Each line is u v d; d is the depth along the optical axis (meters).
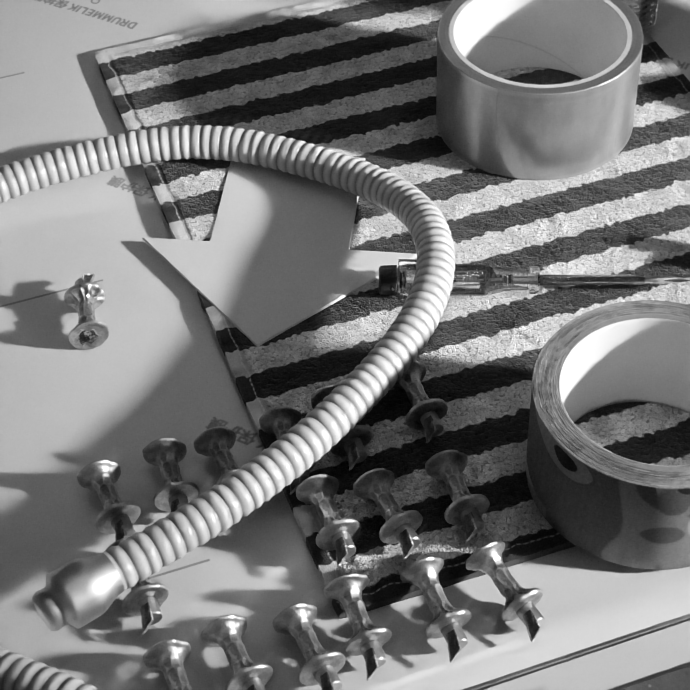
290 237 0.801
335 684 0.617
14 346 0.760
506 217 0.809
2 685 0.608
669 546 0.648
